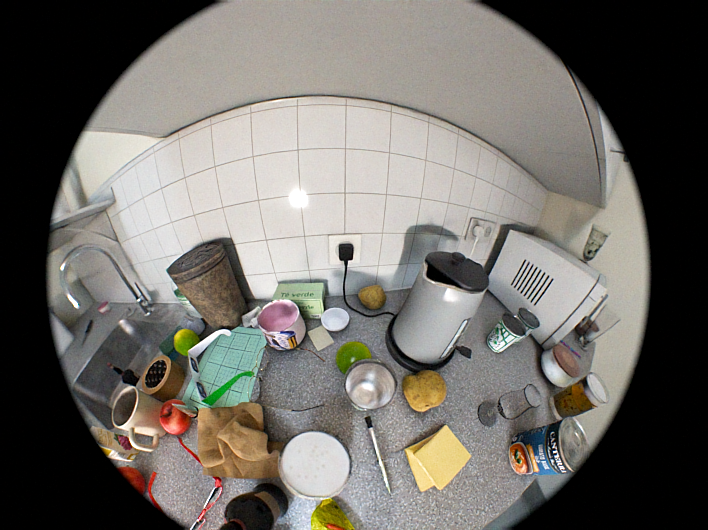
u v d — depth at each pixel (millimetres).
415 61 77
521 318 248
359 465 128
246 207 286
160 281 321
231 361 259
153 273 297
